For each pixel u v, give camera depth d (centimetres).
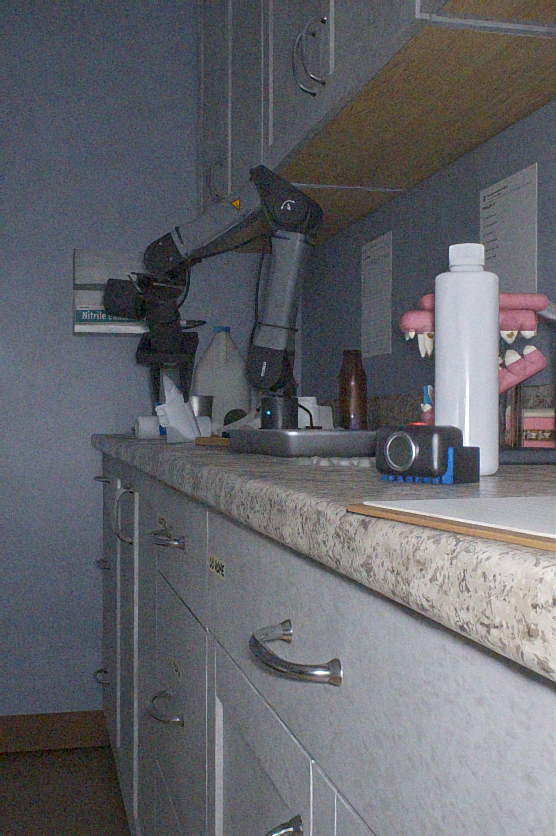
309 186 220.2
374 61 144.1
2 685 294.4
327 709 66.7
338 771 64.2
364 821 60.2
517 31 132.0
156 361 180.4
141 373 303.3
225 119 259.2
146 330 289.7
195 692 122.5
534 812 38.9
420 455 70.0
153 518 167.8
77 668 299.2
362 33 151.9
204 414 241.4
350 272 264.9
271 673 82.7
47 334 297.2
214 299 308.2
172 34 305.4
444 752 47.5
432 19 128.6
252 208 169.2
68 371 298.6
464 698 45.3
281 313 167.4
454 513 43.1
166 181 305.0
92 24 300.1
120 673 243.8
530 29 131.6
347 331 267.3
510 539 36.2
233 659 99.0
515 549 34.9
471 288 78.8
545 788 38.1
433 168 203.8
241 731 94.9
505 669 41.3
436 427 69.8
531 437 132.7
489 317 79.2
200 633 118.9
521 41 135.4
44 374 297.1
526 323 103.3
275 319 167.7
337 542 52.3
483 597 35.2
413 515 43.6
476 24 130.0
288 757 77.1
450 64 144.2
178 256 174.4
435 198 208.2
